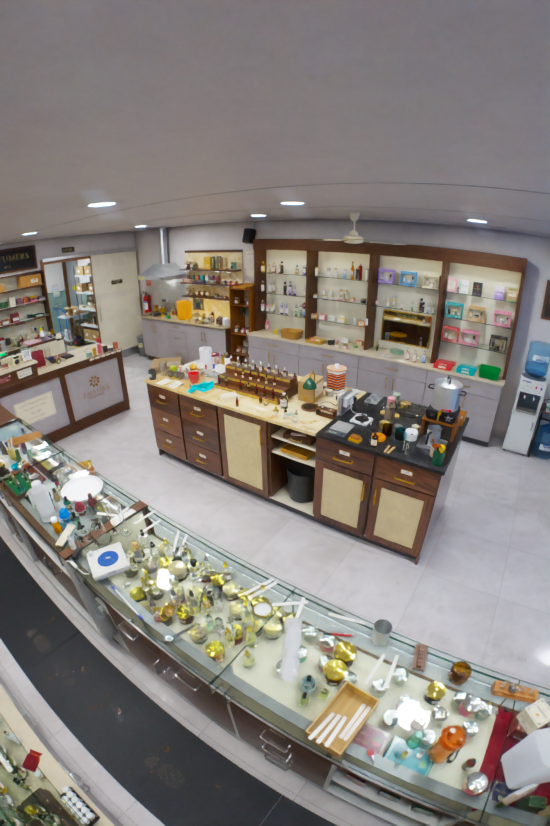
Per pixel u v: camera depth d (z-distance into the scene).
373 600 2.473
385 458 2.542
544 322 3.840
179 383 3.577
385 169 1.251
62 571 1.824
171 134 0.795
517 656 1.967
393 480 2.572
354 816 1.225
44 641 1.973
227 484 3.695
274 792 1.338
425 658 1.241
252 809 1.254
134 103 0.558
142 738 1.533
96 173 1.143
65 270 8.900
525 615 2.247
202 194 2.050
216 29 0.335
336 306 5.211
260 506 3.407
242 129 0.796
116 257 6.632
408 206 2.487
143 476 3.758
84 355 4.529
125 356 7.503
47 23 0.251
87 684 1.768
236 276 5.925
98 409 4.753
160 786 1.311
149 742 1.518
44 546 1.956
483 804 0.743
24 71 0.343
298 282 5.380
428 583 2.591
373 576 2.674
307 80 0.507
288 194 2.156
